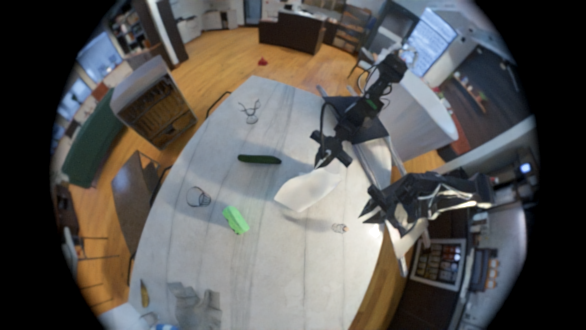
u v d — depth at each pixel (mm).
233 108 644
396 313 906
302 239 471
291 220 492
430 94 1229
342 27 2815
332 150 276
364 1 1715
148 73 588
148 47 1075
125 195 648
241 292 358
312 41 2370
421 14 1159
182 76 1900
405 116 954
